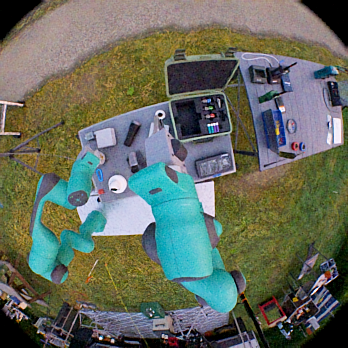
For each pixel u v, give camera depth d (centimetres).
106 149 73.7
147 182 18.6
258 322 115.8
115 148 73.8
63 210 146.6
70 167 133.9
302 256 192.9
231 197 148.6
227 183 144.3
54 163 132.0
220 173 74.6
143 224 107.2
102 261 167.6
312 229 174.4
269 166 66.9
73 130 124.4
